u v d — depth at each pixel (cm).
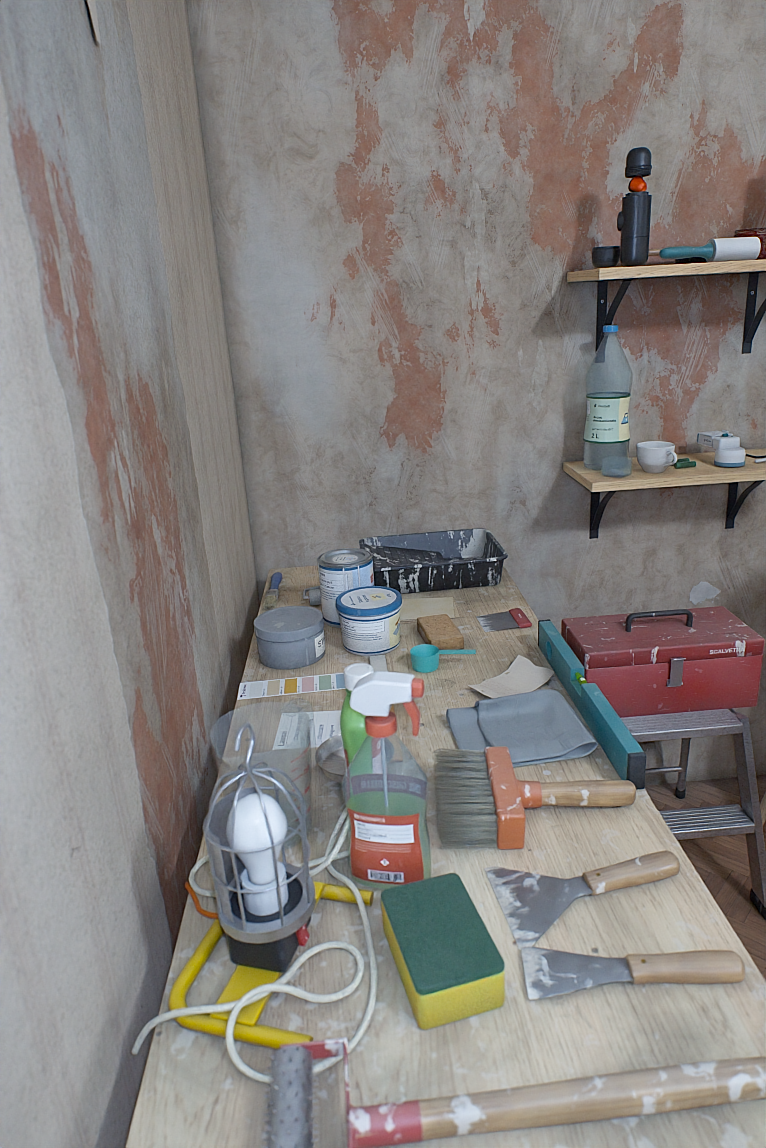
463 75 166.1
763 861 179.6
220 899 73.1
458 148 170.7
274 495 193.9
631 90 169.4
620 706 180.3
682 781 221.5
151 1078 66.4
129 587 88.3
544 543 203.5
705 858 201.3
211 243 167.2
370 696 78.9
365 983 74.4
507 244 178.1
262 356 182.5
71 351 75.1
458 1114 59.0
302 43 162.0
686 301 185.3
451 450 193.3
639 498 201.2
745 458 189.2
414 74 165.4
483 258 178.8
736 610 214.3
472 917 75.0
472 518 199.7
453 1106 59.5
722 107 171.8
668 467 184.5
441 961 70.3
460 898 77.4
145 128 113.3
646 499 201.4
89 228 83.5
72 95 81.2
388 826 82.6
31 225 67.4
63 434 71.3
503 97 168.1
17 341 62.7
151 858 88.9
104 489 82.0
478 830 90.4
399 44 163.3
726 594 212.4
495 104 168.4
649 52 167.2
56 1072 59.7
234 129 166.4
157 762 94.4
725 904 186.1
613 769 105.0
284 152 168.5
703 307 186.1
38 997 57.6
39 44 72.7
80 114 83.4
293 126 167.0
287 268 176.4
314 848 93.2
